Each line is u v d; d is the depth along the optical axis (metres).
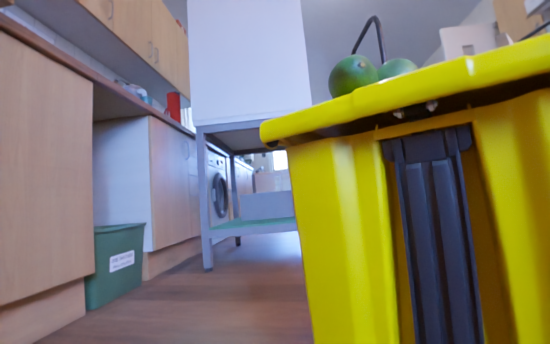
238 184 3.578
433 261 0.308
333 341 0.371
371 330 0.349
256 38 1.611
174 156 1.747
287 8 1.621
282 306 0.918
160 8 2.351
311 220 0.393
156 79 2.337
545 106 0.237
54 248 0.810
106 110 1.368
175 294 1.143
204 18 1.647
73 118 0.939
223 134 1.831
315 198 0.388
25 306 0.739
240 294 1.080
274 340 0.694
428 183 0.318
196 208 2.036
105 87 1.117
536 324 0.248
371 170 0.355
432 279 0.304
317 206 0.386
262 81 1.579
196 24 1.646
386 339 0.338
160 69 2.266
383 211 0.348
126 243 1.224
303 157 0.401
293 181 0.414
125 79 2.273
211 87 1.594
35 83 0.794
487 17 3.235
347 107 0.326
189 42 1.635
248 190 4.245
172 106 2.010
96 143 1.499
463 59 0.254
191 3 1.664
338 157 0.370
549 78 0.311
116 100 1.260
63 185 0.871
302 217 0.404
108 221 1.444
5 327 0.674
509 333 0.281
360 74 0.337
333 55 4.466
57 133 0.865
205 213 1.531
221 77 1.597
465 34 2.849
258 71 1.587
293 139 0.461
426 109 0.302
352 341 0.354
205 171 1.565
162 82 2.405
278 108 1.555
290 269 1.399
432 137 0.315
